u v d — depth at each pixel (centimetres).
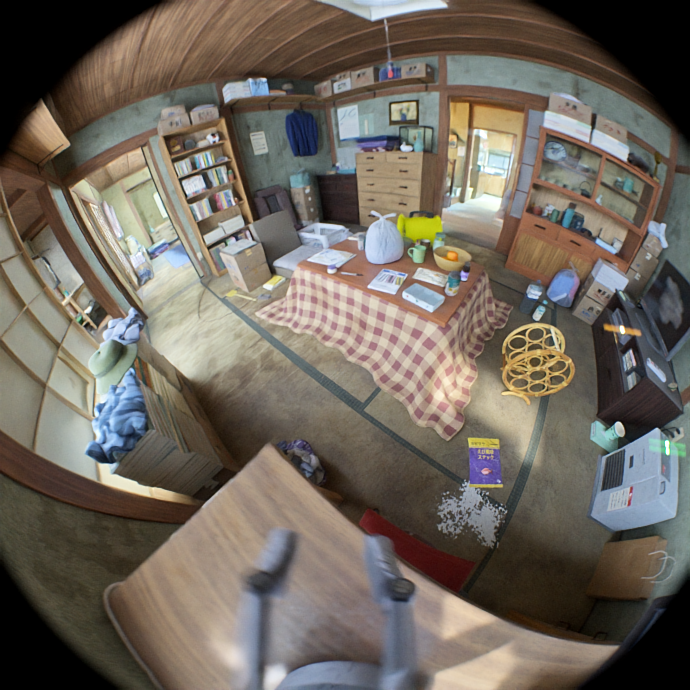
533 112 78.2
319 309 143.3
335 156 258.0
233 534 20.0
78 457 30.1
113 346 52.4
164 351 152.1
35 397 21.6
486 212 350.7
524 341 124.4
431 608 13.3
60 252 153.6
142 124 75.2
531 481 71.8
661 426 40.7
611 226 94.5
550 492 65.8
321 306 141.4
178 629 9.3
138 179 280.5
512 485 73.0
